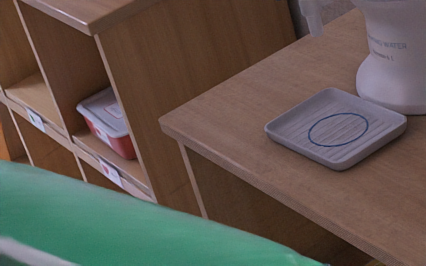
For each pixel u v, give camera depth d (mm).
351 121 1376
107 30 1794
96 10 1799
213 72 1929
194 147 1464
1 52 2451
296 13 1991
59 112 2190
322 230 1724
